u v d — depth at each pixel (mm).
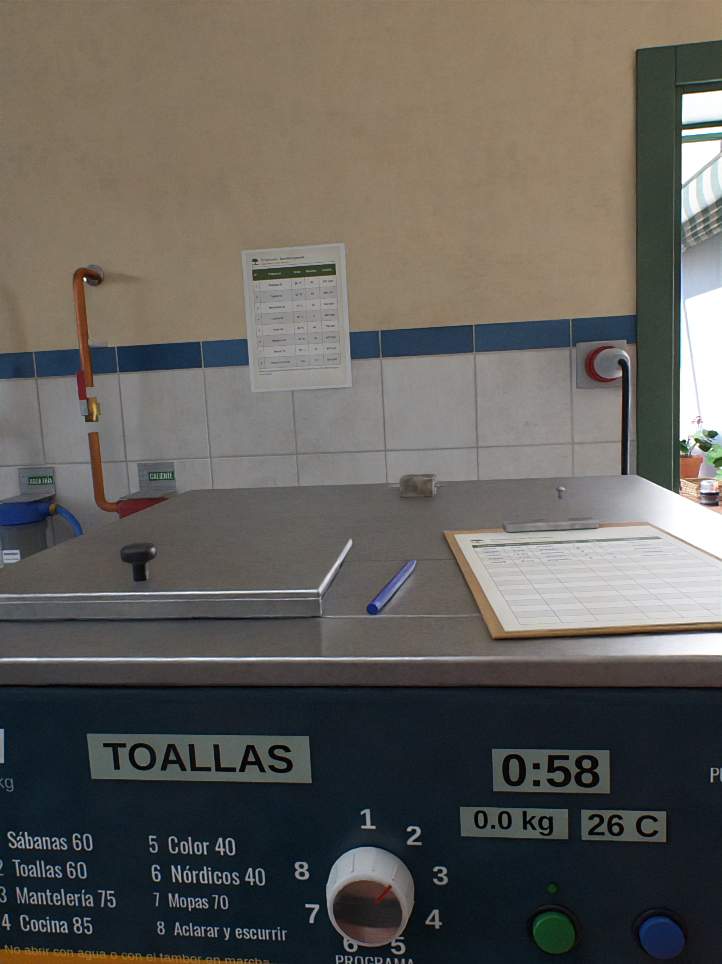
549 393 1478
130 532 871
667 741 413
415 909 447
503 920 440
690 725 410
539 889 435
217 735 445
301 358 1527
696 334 4152
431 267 1472
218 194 1504
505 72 1404
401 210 1464
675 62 1357
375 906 424
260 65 1458
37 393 1615
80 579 565
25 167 1546
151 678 445
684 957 429
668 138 1375
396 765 435
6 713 463
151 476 1603
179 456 1594
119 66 1493
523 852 433
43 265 1571
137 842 464
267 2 1440
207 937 467
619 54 1375
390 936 425
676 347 1435
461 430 1510
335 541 658
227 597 510
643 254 1409
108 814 464
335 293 1499
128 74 1493
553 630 448
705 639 428
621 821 421
